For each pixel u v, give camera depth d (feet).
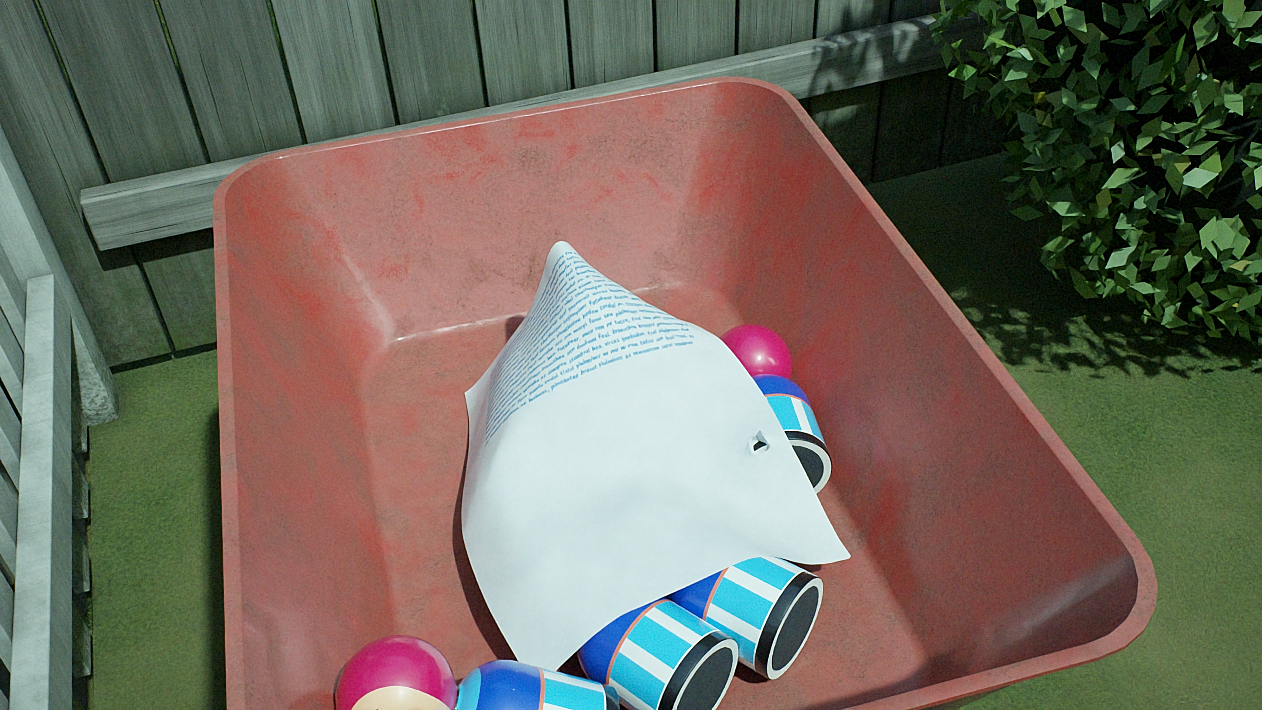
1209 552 5.343
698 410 3.649
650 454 3.565
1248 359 6.267
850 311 3.796
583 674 3.319
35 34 5.239
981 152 7.574
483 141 4.260
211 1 5.398
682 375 3.681
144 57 5.451
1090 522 2.835
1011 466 3.087
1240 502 5.551
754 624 3.117
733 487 3.547
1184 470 5.708
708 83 4.391
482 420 3.876
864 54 6.636
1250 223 5.576
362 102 5.939
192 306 6.330
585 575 3.210
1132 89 5.340
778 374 3.921
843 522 3.690
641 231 4.500
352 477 3.736
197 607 5.314
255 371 3.443
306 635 2.917
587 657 3.117
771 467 3.535
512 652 3.381
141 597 5.368
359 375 4.258
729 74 6.415
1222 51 4.786
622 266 4.525
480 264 4.393
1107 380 6.186
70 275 5.990
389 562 3.631
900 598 3.443
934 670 3.261
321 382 3.907
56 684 4.015
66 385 5.262
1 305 5.258
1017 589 3.029
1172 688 4.842
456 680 3.320
